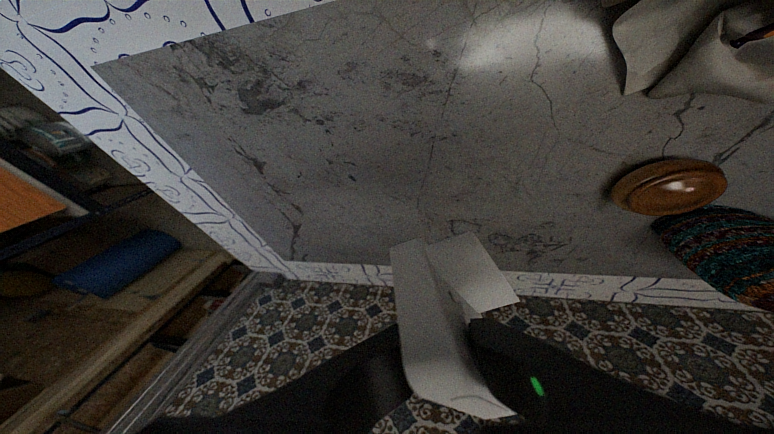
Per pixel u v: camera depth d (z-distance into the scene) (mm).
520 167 257
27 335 1676
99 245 2453
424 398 74
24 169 922
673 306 402
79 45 238
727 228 224
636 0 153
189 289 1911
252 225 436
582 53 177
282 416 55
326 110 245
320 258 487
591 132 218
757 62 146
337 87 226
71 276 1627
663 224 267
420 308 89
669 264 330
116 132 319
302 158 298
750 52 150
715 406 292
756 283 204
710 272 230
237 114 266
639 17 154
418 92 217
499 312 439
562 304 434
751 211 250
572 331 392
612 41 170
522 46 180
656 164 214
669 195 212
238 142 296
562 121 215
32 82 281
